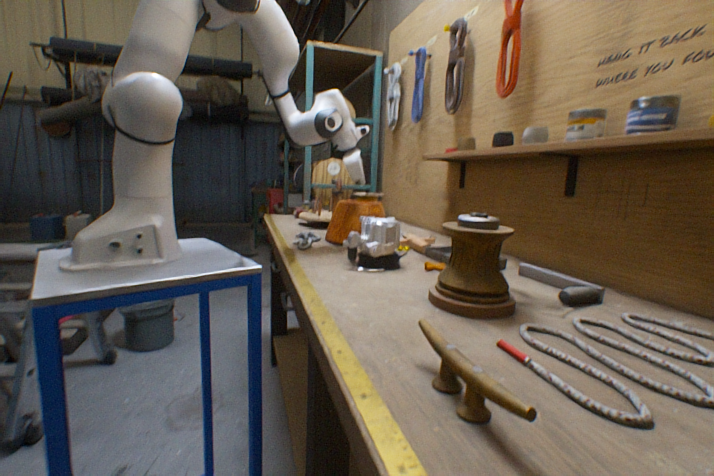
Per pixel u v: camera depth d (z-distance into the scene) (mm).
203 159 7472
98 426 1522
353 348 483
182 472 1307
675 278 699
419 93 1602
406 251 1151
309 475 833
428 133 1649
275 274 1978
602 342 526
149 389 1791
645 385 414
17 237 5309
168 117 672
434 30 1585
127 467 1320
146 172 712
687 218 679
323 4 3491
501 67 1090
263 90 7656
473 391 343
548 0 988
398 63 1843
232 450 1420
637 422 343
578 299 682
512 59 1044
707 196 650
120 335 2354
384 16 2205
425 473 279
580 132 785
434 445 310
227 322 2639
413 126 1795
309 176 2160
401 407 361
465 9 1361
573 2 913
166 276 656
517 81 1104
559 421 348
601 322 587
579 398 375
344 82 2837
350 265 940
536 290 782
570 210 926
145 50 702
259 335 783
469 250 629
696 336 568
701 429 346
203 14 781
